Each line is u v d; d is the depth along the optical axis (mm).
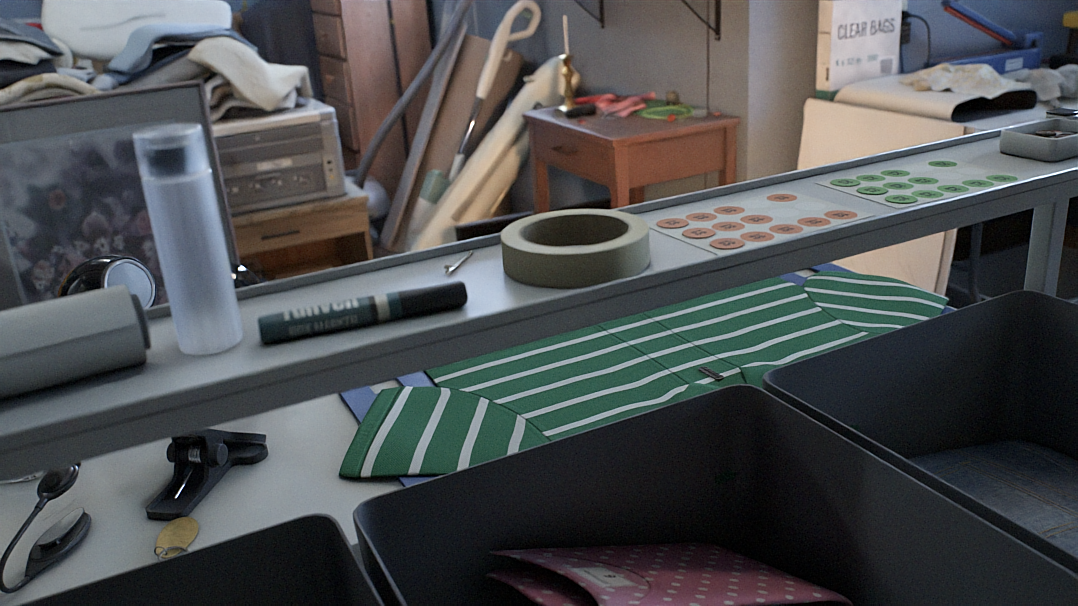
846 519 763
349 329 570
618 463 814
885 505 719
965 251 2727
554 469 785
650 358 1052
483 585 784
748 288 1234
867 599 756
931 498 674
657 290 610
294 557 704
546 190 2823
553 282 612
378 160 4408
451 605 774
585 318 590
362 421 954
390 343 534
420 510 737
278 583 703
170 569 662
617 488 821
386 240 3521
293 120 3021
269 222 3083
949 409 1008
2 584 725
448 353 553
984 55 2586
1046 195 763
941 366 983
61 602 632
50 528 803
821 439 774
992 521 649
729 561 809
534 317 573
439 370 1065
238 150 2973
